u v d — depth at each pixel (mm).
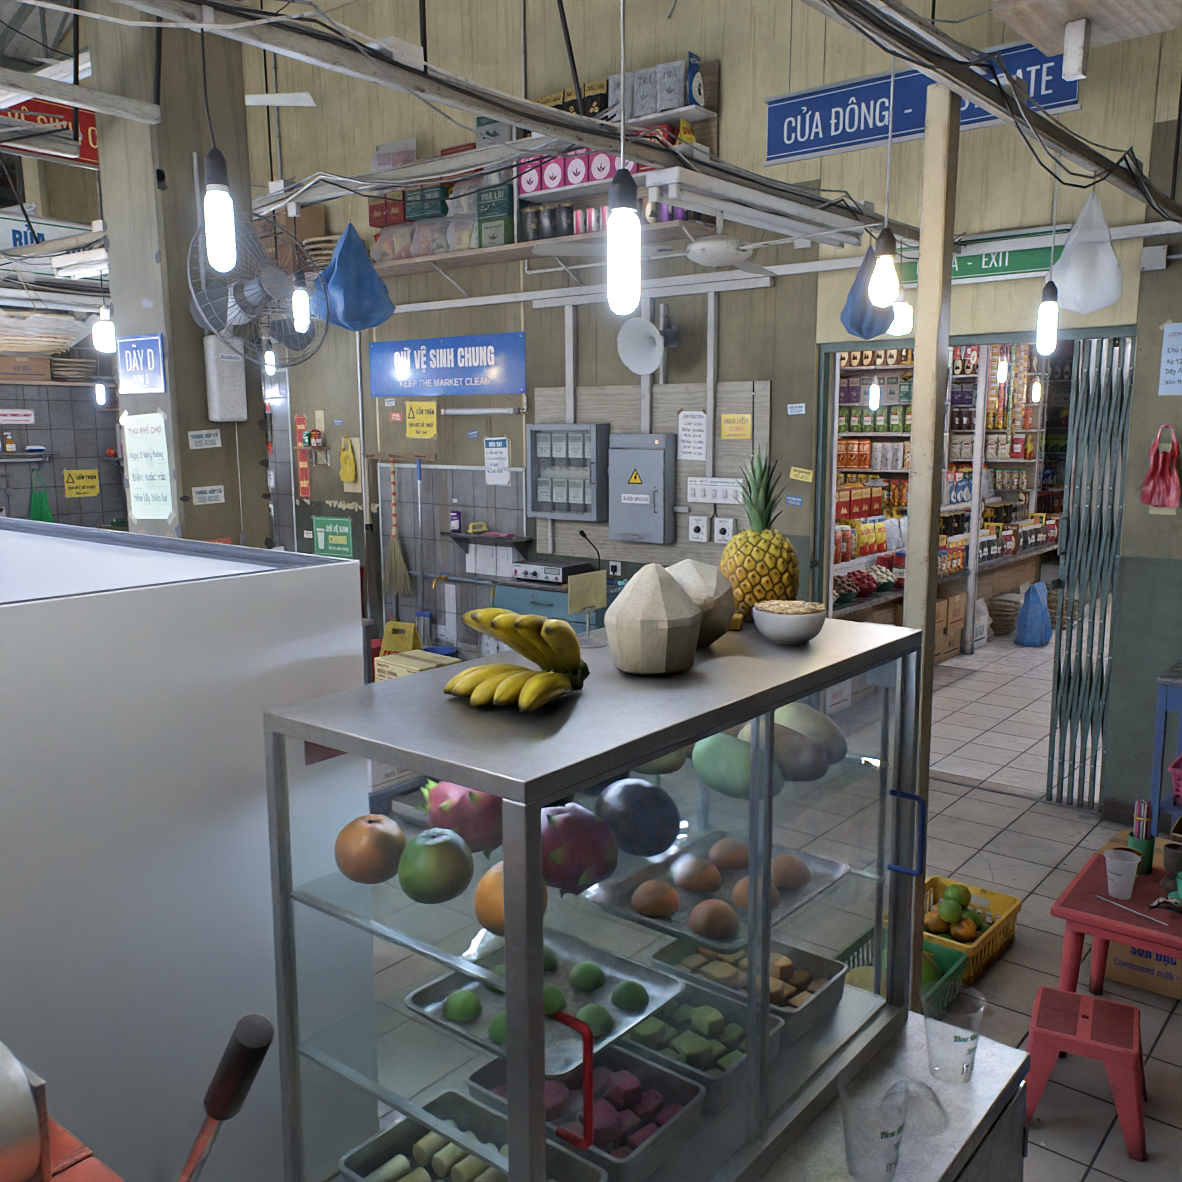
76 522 9859
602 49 6199
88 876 1201
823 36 5377
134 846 1238
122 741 1215
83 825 1190
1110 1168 2706
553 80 6443
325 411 8160
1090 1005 2945
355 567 1439
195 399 3102
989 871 4431
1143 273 4628
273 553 1532
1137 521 4757
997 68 4225
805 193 3924
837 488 8285
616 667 1402
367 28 7365
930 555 2732
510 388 6955
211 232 2114
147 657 1228
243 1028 772
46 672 1144
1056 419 12300
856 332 4299
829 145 4682
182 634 1258
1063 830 4869
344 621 1433
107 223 3140
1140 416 4699
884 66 5207
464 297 7115
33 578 2069
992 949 3679
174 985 1294
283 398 8448
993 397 8368
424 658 5506
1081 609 4995
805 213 3778
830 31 5352
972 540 8315
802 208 3759
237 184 3146
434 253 6917
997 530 9354
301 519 8508
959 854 4601
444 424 7379
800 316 5631
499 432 7068
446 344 7267
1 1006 1144
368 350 7770
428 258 6756
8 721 1120
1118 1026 2846
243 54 8226
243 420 3164
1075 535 4977
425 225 6948
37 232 6273
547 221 6305
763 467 1724
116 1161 1261
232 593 1302
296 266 7673
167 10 2000
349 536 8159
